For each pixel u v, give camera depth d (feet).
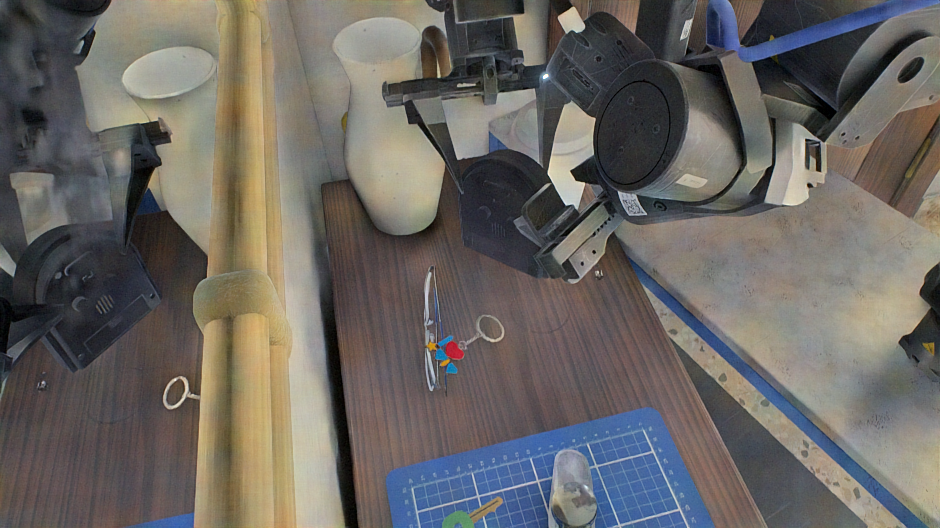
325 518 1.544
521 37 3.859
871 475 2.064
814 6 0.980
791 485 3.596
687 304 2.499
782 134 1.065
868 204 2.781
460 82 1.767
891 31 0.916
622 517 1.715
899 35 0.927
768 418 4.761
